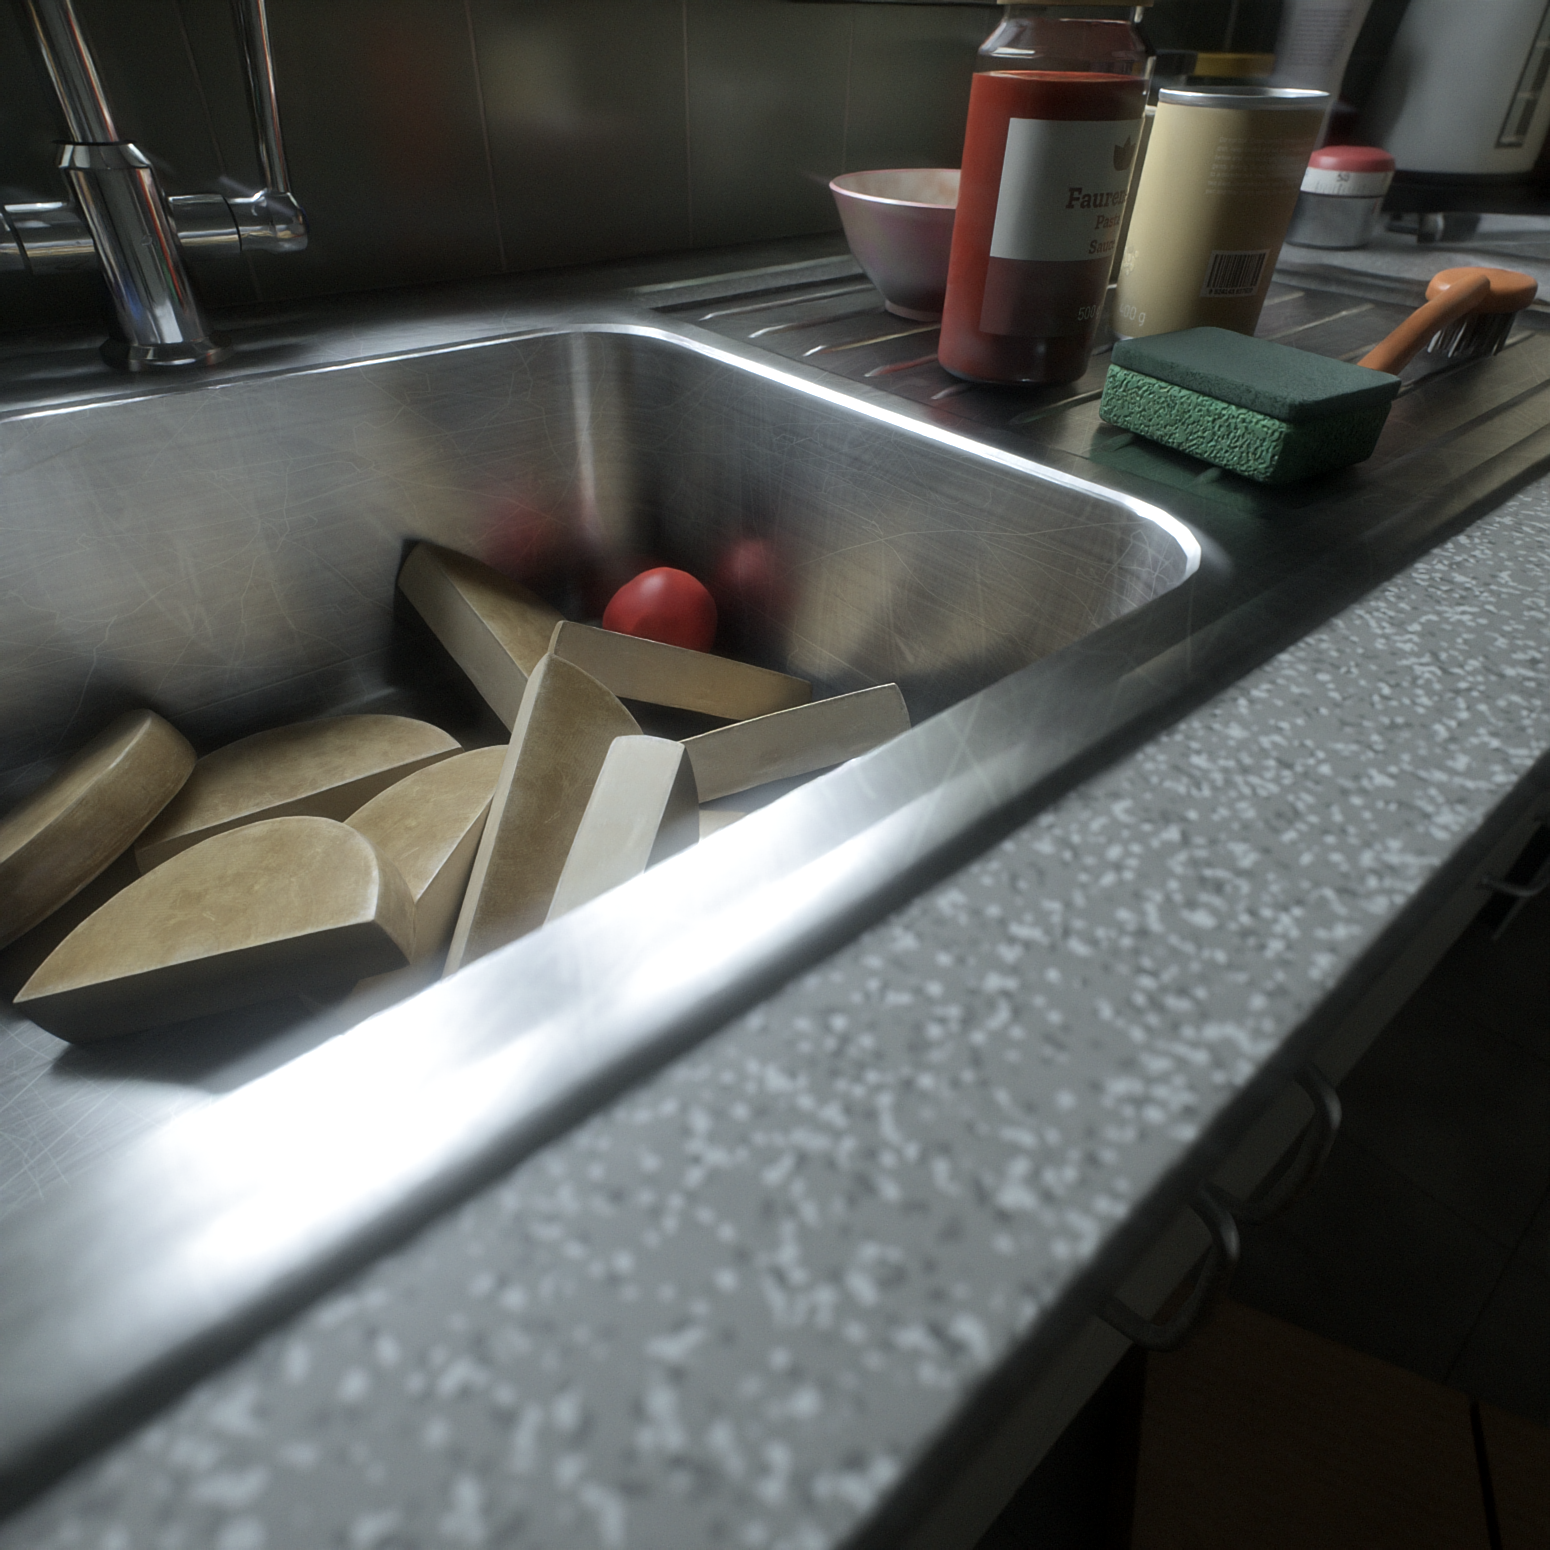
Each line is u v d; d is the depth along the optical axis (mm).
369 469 488
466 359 497
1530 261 727
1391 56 889
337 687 524
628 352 533
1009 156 409
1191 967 180
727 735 427
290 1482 115
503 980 170
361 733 469
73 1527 111
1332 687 258
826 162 749
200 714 484
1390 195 893
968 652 432
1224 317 499
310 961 336
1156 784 223
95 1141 331
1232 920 190
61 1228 135
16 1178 320
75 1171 322
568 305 558
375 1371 124
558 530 573
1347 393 364
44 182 469
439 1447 118
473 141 580
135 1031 366
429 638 547
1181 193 476
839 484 457
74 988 339
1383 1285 1035
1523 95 842
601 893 326
